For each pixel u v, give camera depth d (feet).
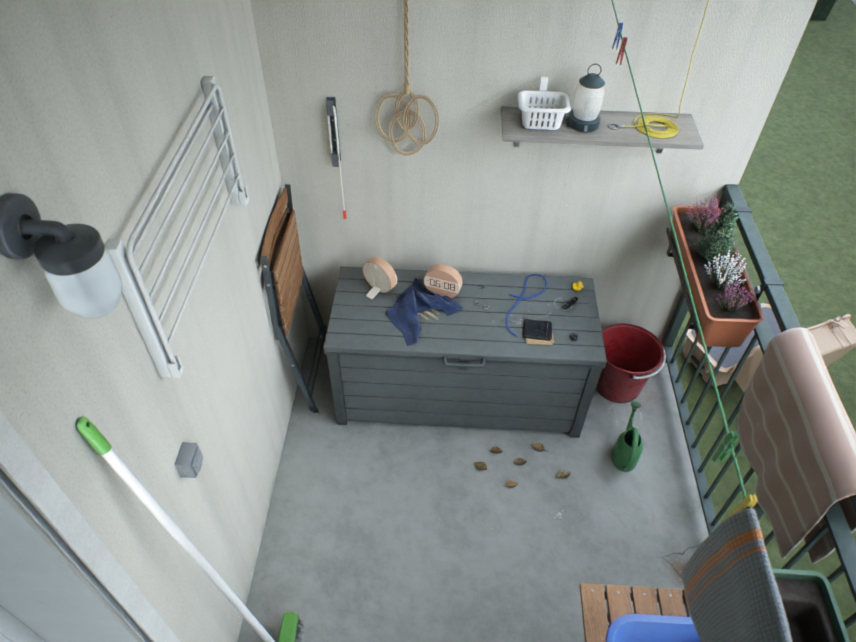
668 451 9.478
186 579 5.987
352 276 9.260
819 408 5.924
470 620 7.873
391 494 8.969
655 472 9.247
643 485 9.108
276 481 9.079
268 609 7.930
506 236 9.090
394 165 8.357
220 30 6.151
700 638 3.370
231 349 6.935
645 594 5.716
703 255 7.677
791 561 6.424
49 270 3.355
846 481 5.445
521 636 7.759
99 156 4.154
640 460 9.373
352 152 8.252
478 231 9.054
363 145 8.171
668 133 7.310
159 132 4.983
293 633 7.420
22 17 3.356
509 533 8.614
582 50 7.160
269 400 8.579
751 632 2.798
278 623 7.823
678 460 9.381
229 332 6.843
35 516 3.626
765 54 7.081
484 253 9.335
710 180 8.259
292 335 9.698
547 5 6.839
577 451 9.459
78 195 3.941
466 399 9.114
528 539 8.563
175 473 5.614
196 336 5.935
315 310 10.027
